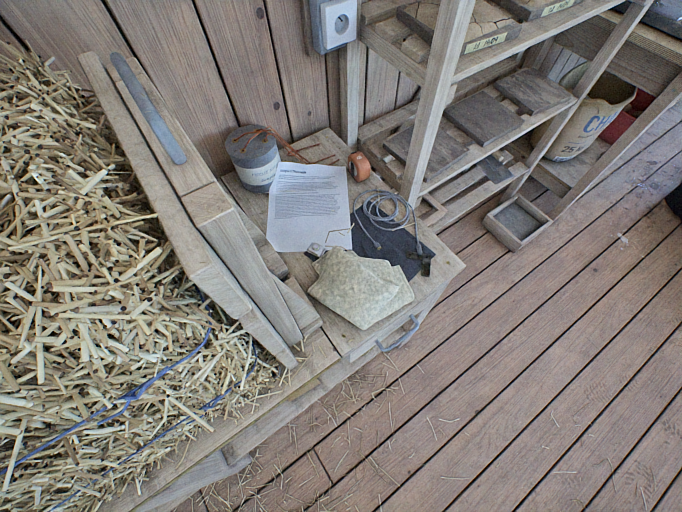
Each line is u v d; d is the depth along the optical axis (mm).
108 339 233
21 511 386
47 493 368
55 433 311
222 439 572
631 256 1601
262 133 779
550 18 734
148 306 243
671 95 1043
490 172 1465
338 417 1230
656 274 1552
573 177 1591
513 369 1325
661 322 1433
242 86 754
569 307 1463
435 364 1331
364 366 1324
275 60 771
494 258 1585
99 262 225
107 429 349
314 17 697
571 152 1554
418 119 699
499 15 674
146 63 609
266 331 399
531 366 1332
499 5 759
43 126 298
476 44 649
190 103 711
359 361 1087
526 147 1692
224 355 384
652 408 1259
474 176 1452
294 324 561
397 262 753
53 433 310
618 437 1208
